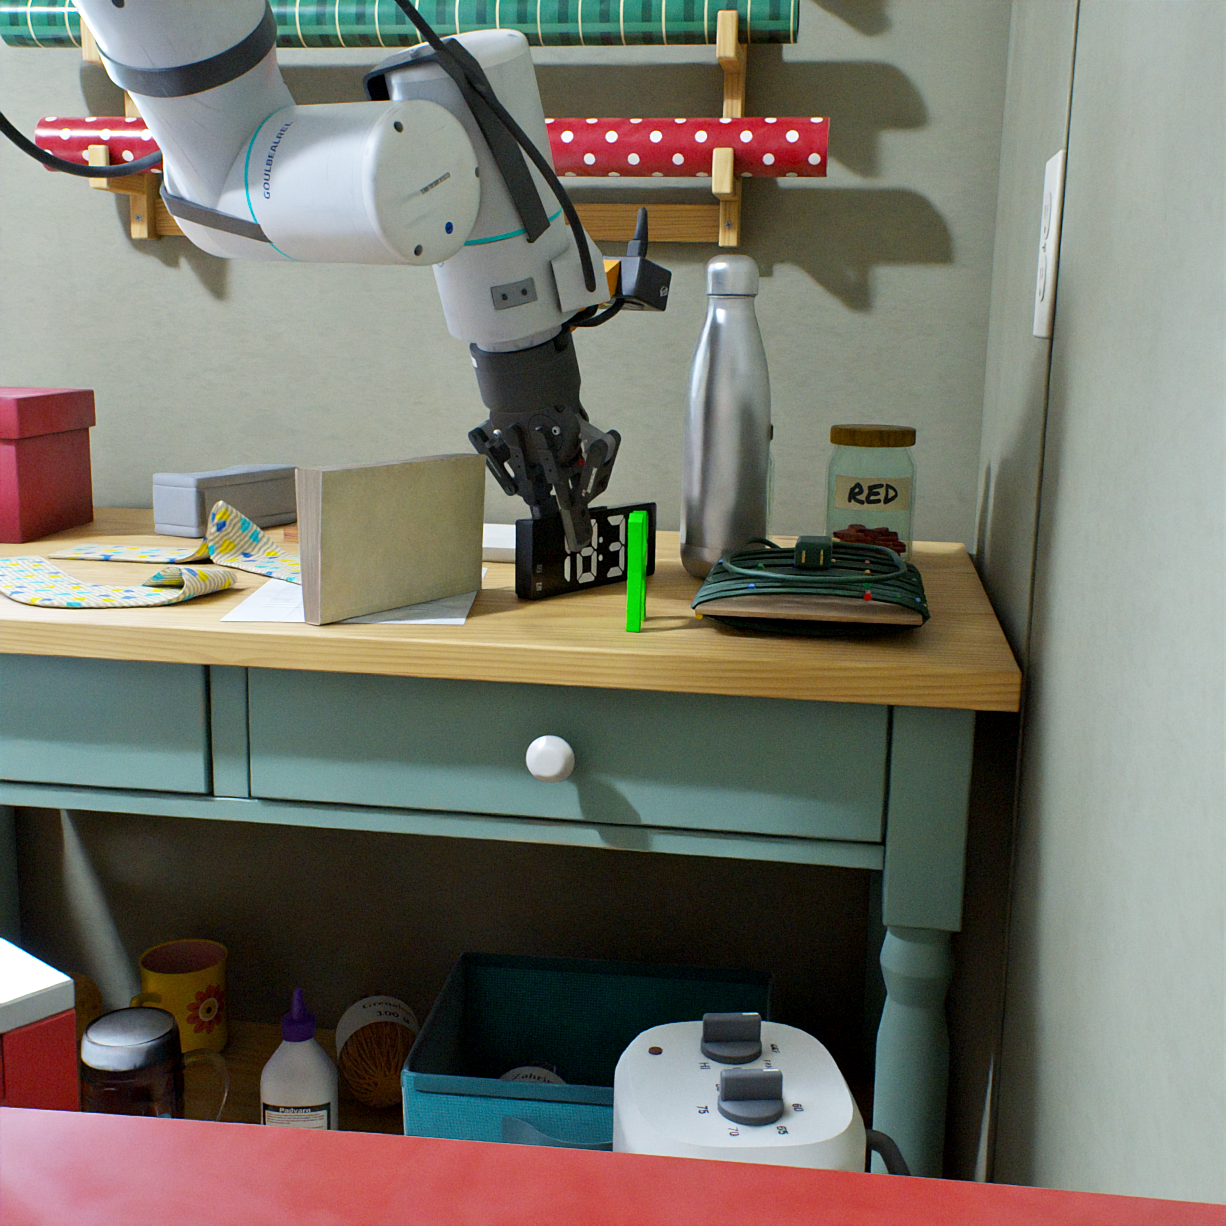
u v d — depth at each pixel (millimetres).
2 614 1045
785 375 1479
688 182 1461
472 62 949
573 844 1040
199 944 1580
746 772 1006
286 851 1664
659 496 1522
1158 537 587
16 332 1604
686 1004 1423
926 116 1414
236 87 938
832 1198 178
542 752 997
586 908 1618
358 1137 189
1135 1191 576
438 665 990
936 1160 1038
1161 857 554
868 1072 1522
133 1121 192
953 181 1421
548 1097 1198
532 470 1138
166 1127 191
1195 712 511
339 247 952
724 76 1408
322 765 1056
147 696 1068
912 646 997
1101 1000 664
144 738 1075
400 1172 182
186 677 1061
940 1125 1035
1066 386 871
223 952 1560
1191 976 500
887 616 991
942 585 1230
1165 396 588
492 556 1295
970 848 1352
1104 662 695
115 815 1690
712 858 1584
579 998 1434
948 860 987
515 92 975
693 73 1441
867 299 1453
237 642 1010
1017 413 1133
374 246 931
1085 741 739
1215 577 492
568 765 999
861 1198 178
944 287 1439
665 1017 1428
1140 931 586
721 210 1429
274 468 1487
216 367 1574
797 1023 1602
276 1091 1298
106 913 1715
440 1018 1339
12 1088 739
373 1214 173
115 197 1558
